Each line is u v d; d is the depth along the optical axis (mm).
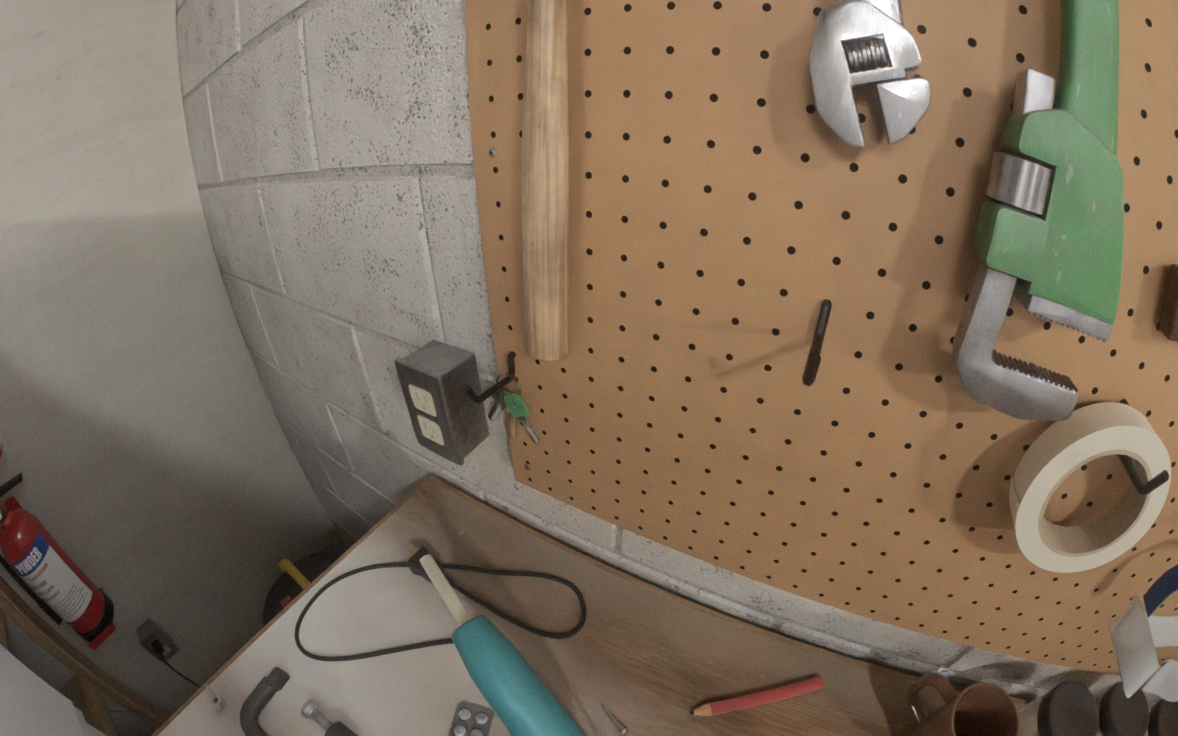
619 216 274
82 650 495
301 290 594
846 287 226
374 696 355
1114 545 155
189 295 741
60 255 442
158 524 739
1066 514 200
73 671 422
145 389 684
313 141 426
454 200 364
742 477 328
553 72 208
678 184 245
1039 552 188
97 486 587
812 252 227
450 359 438
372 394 627
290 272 589
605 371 343
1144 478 139
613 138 249
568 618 450
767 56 186
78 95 360
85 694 425
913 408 236
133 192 554
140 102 492
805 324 249
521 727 255
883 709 334
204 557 866
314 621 414
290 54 370
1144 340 135
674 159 239
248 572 1000
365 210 428
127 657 620
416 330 481
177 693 750
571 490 443
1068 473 165
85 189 453
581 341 340
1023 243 135
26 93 248
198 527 847
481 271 389
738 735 337
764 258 243
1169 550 149
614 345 327
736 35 187
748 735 336
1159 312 124
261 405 979
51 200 390
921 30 141
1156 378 136
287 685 344
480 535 539
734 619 444
